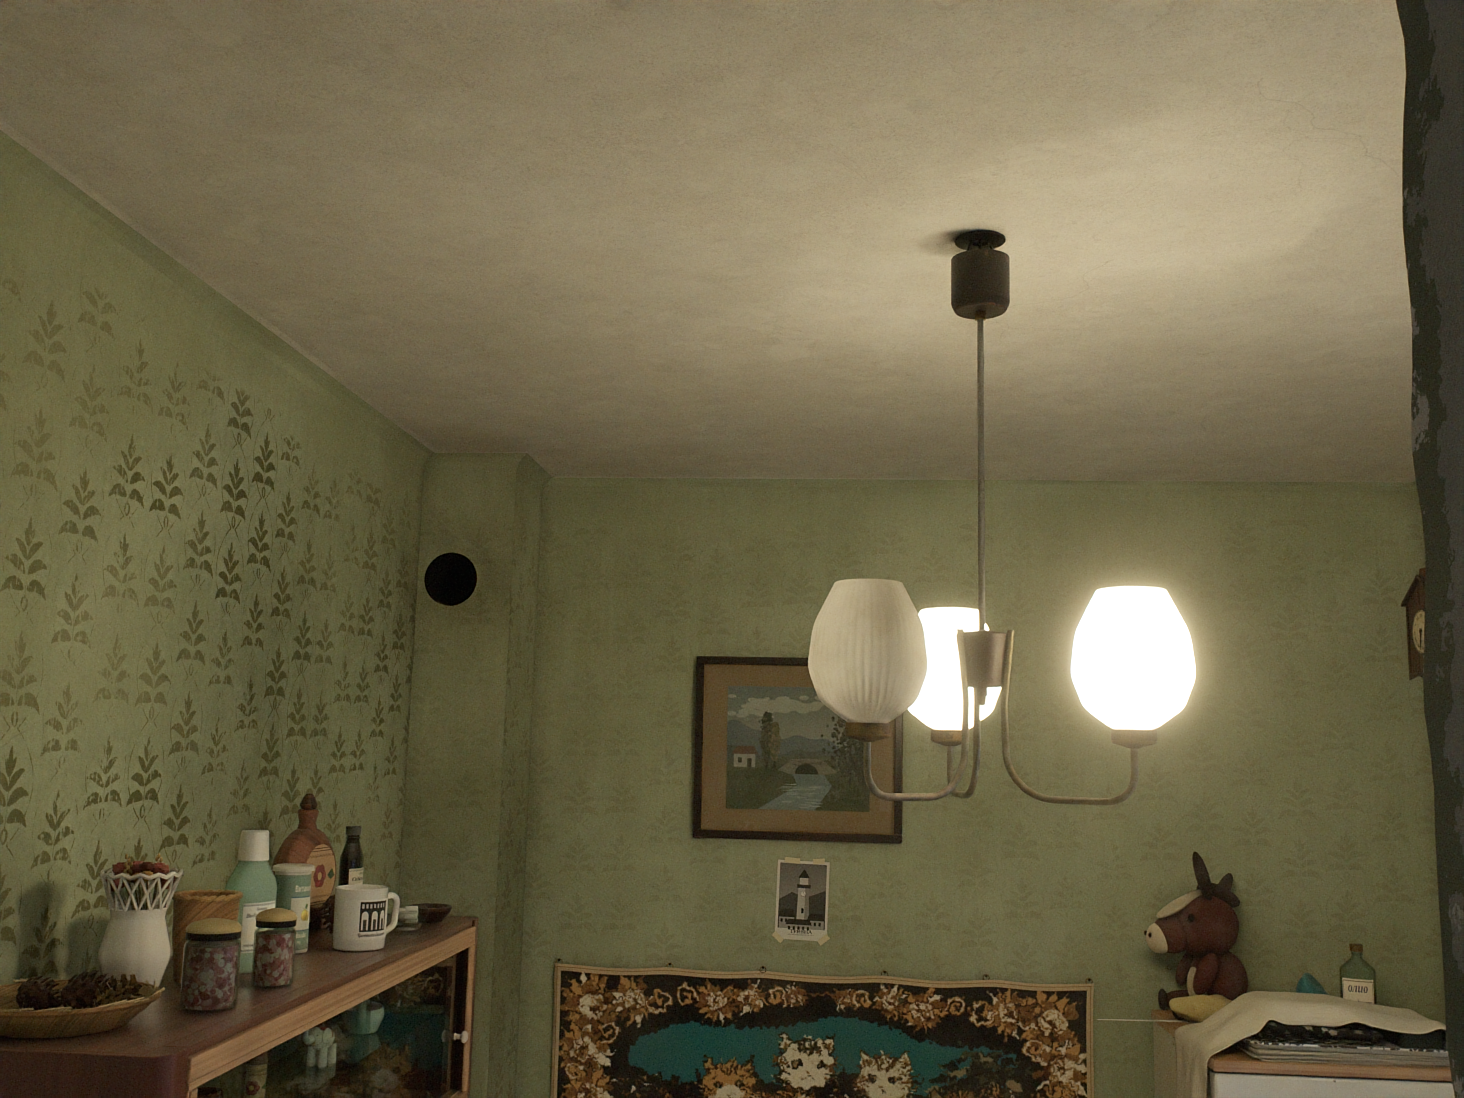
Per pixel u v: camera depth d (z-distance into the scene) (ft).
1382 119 5.055
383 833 10.340
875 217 6.086
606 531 12.042
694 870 11.530
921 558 11.768
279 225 6.345
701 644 11.817
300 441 8.684
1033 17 4.417
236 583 7.789
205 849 7.443
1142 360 8.154
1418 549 11.424
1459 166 0.648
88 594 6.262
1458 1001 0.640
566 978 11.455
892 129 5.228
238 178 5.826
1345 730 11.253
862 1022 11.198
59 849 6.051
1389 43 4.524
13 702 5.704
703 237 6.370
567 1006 11.419
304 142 5.462
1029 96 4.943
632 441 10.605
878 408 9.423
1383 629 11.350
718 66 4.780
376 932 7.187
